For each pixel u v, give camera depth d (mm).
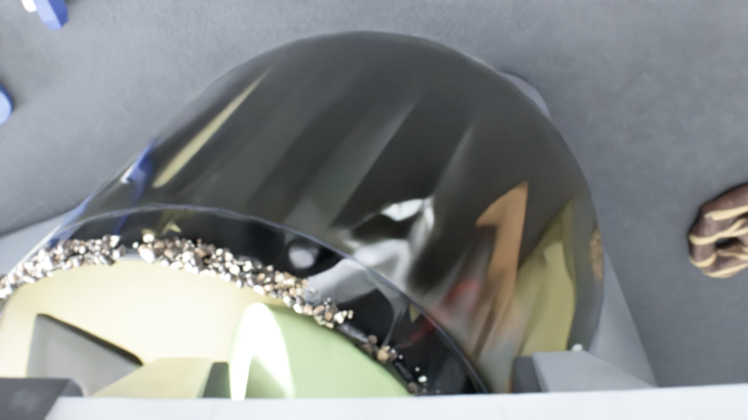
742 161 309
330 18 275
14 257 323
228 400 57
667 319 368
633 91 291
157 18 276
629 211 327
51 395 55
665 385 399
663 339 377
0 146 312
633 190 320
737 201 314
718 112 295
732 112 295
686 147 306
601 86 290
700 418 53
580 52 281
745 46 277
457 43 280
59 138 309
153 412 55
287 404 56
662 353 383
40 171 319
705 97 291
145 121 303
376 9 273
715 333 374
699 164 311
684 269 347
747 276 350
